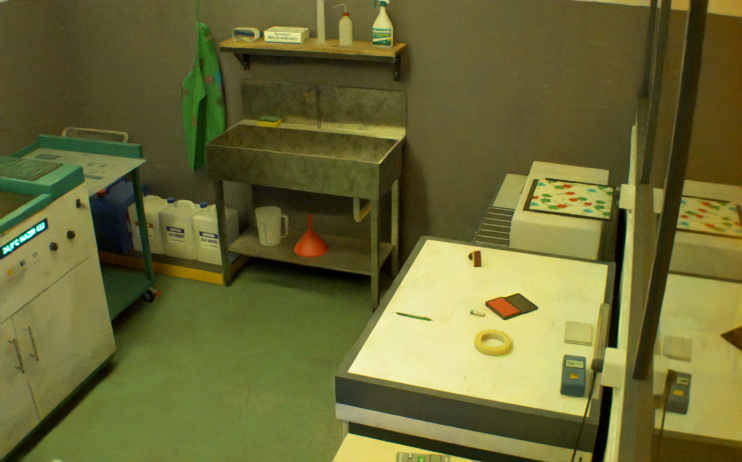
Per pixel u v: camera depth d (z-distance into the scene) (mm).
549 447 2053
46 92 4625
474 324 2434
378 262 4070
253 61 4313
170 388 3600
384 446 2143
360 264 4206
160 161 4834
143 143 4822
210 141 4138
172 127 4693
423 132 4142
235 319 4154
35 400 3152
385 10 3928
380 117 4178
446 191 4240
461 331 2400
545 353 2279
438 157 4172
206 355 3849
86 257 3398
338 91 4199
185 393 3566
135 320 4150
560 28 3660
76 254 3325
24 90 4432
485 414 2079
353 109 4214
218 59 4384
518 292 2607
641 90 3607
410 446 2221
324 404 3488
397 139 4109
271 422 3375
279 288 4452
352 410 2238
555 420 2009
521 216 3042
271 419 3394
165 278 4574
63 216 3207
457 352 2297
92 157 4008
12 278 2944
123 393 3561
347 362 2263
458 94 3985
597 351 2275
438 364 2245
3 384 2948
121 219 4647
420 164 4227
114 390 3581
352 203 4478
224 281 4470
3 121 4300
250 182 4091
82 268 3379
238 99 4450
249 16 4204
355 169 3842
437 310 2516
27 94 4462
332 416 3410
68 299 3306
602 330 2377
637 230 2300
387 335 2389
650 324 1566
